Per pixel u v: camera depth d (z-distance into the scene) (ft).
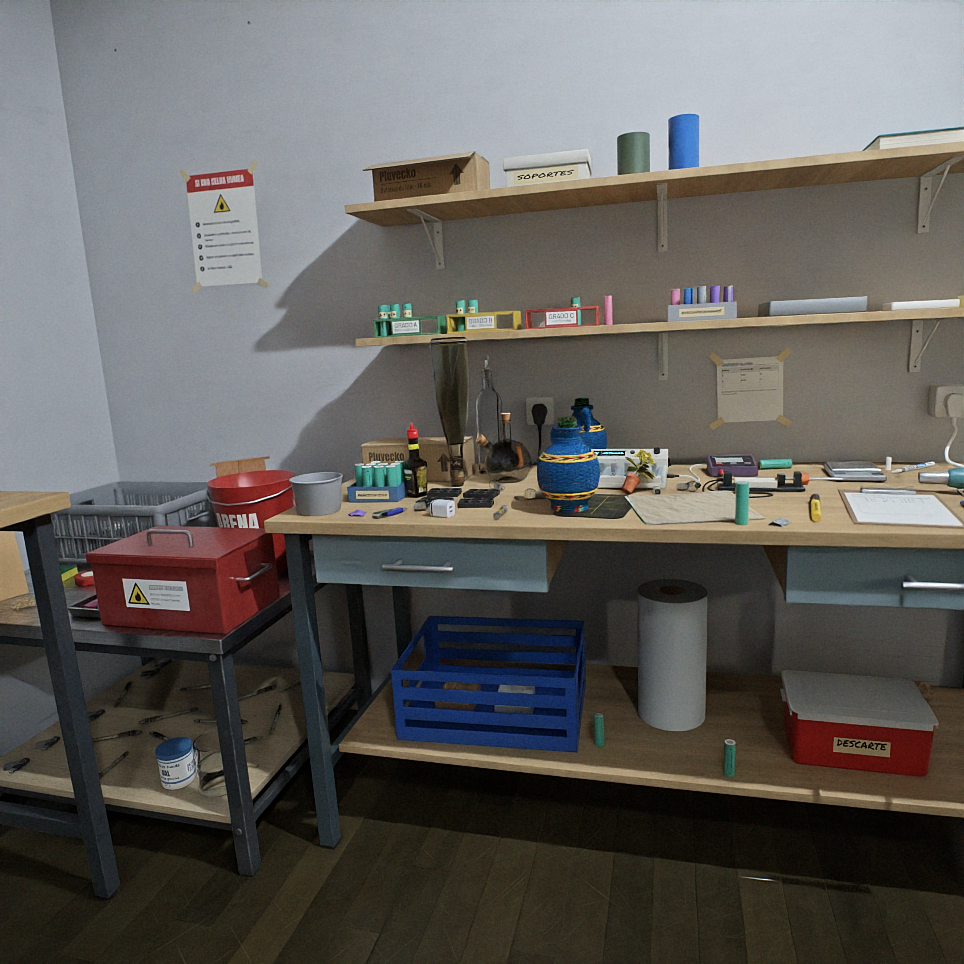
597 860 4.712
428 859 4.803
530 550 4.041
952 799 4.058
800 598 3.709
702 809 5.159
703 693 4.974
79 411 6.553
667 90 5.075
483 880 4.589
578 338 5.605
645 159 4.796
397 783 5.664
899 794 4.133
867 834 4.799
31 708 6.036
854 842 4.732
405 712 4.952
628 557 5.870
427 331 5.910
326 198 5.895
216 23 5.824
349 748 4.976
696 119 4.632
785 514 3.904
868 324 5.056
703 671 4.934
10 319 5.843
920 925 4.036
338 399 6.247
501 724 4.817
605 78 5.163
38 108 6.082
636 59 5.084
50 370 6.236
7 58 5.778
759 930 4.079
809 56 4.805
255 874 4.736
